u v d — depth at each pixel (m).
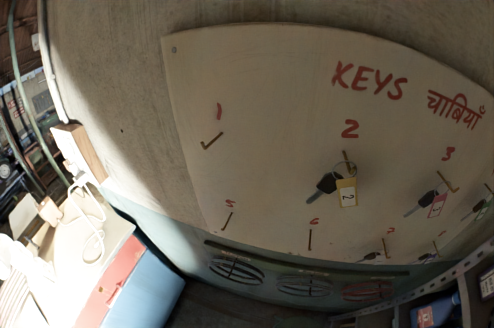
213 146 0.218
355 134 0.155
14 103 1.611
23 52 0.914
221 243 0.448
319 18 0.116
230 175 0.241
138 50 0.178
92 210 0.596
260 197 0.251
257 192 0.246
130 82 0.213
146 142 0.283
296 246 0.313
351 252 0.282
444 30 0.069
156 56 0.179
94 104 0.270
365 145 0.158
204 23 0.144
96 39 0.176
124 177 0.405
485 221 0.145
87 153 0.358
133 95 0.227
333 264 0.366
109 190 0.532
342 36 0.108
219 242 0.447
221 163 0.232
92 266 0.393
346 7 0.102
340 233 0.253
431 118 0.114
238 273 0.610
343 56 0.118
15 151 1.017
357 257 0.289
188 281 1.116
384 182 0.175
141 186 0.396
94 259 0.417
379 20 0.098
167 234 0.567
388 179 0.170
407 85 0.109
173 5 0.135
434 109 0.107
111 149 0.345
